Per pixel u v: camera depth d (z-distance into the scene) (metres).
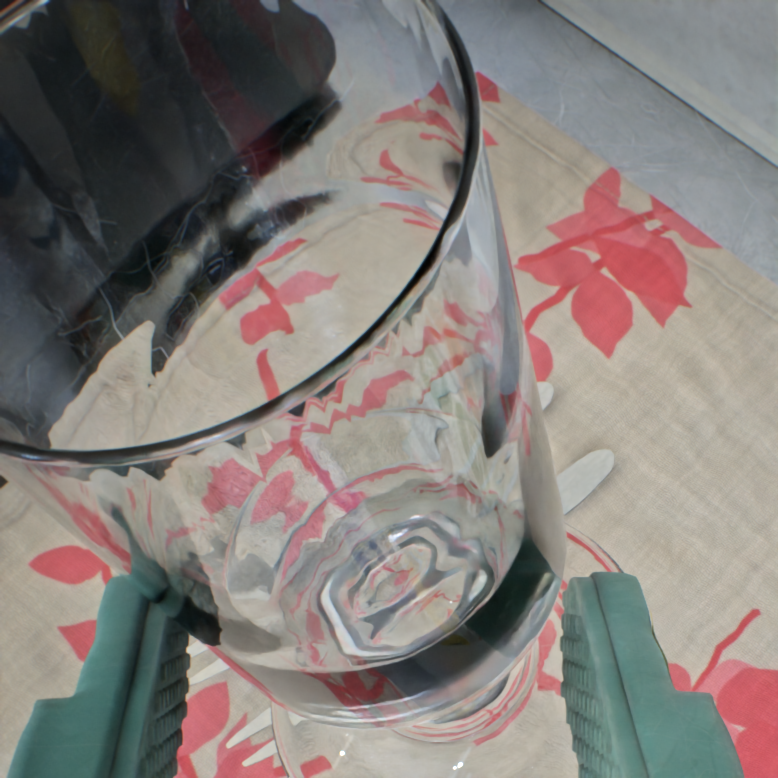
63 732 0.217
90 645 0.454
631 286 0.498
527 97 0.526
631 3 0.515
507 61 0.531
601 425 0.480
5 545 0.466
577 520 0.469
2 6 0.517
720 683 0.450
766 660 0.453
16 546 0.466
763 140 0.516
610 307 0.495
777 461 0.476
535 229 0.505
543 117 0.523
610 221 0.506
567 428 0.480
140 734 0.218
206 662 0.453
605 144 0.519
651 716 0.225
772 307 0.495
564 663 0.270
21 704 0.448
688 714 0.226
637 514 0.470
